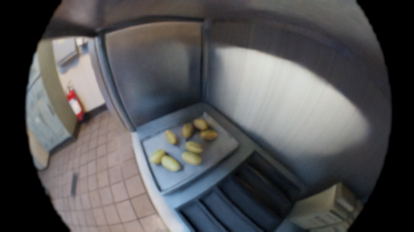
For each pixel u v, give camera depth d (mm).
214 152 498
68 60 324
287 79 367
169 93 758
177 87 775
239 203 275
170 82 715
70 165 300
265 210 228
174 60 640
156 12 275
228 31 504
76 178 262
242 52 502
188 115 761
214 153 493
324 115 258
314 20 104
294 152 422
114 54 370
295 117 386
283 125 453
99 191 332
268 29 331
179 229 222
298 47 267
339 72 155
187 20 469
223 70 671
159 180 359
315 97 280
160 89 693
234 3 209
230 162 497
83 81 631
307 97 312
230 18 427
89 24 94
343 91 159
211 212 246
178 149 496
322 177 260
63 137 350
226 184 336
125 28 329
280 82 401
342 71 142
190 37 606
